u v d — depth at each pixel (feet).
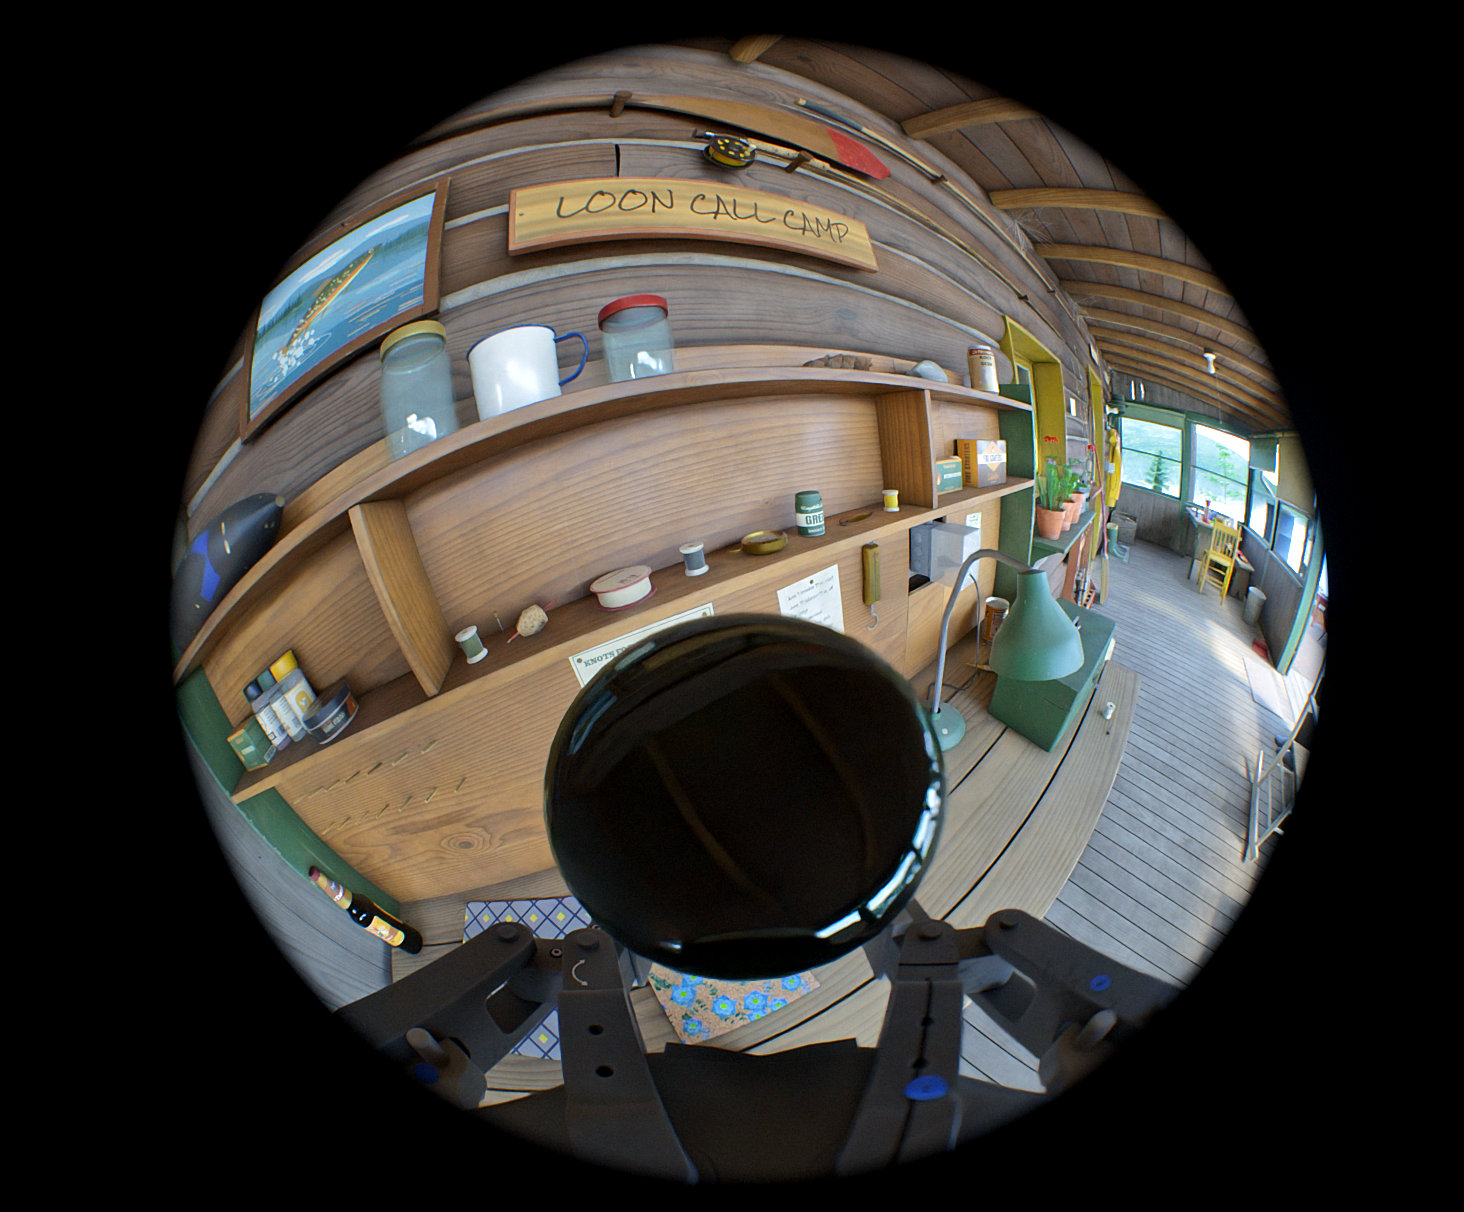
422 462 0.585
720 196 0.847
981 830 1.408
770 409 1.386
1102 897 1.627
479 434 0.648
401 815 1.006
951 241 1.737
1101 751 1.450
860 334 1.632
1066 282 2.950
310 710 0.541
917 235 1.454
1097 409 6.533
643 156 0.614
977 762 1.830
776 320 1.374
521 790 1.357
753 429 1.384
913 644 2.533
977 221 1.622
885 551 2.028
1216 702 2.386
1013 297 2.248
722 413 1.296
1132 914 1.134
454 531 0.942
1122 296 1.989
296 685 0.540
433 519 0.884
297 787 0.571
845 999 0.823
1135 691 1.683
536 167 0.430
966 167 1.123
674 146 0.641
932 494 1.587
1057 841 1.130
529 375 0.694
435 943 0.858
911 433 1.535
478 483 0.939
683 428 1.246
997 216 1.839
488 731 1.207
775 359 1.307
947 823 1.527
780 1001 0.860
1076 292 2.942
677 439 1.252
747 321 1.319
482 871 1.332
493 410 0.690
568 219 0.653
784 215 1.011
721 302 1.200
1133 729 3.345
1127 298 1.912
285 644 0.546
